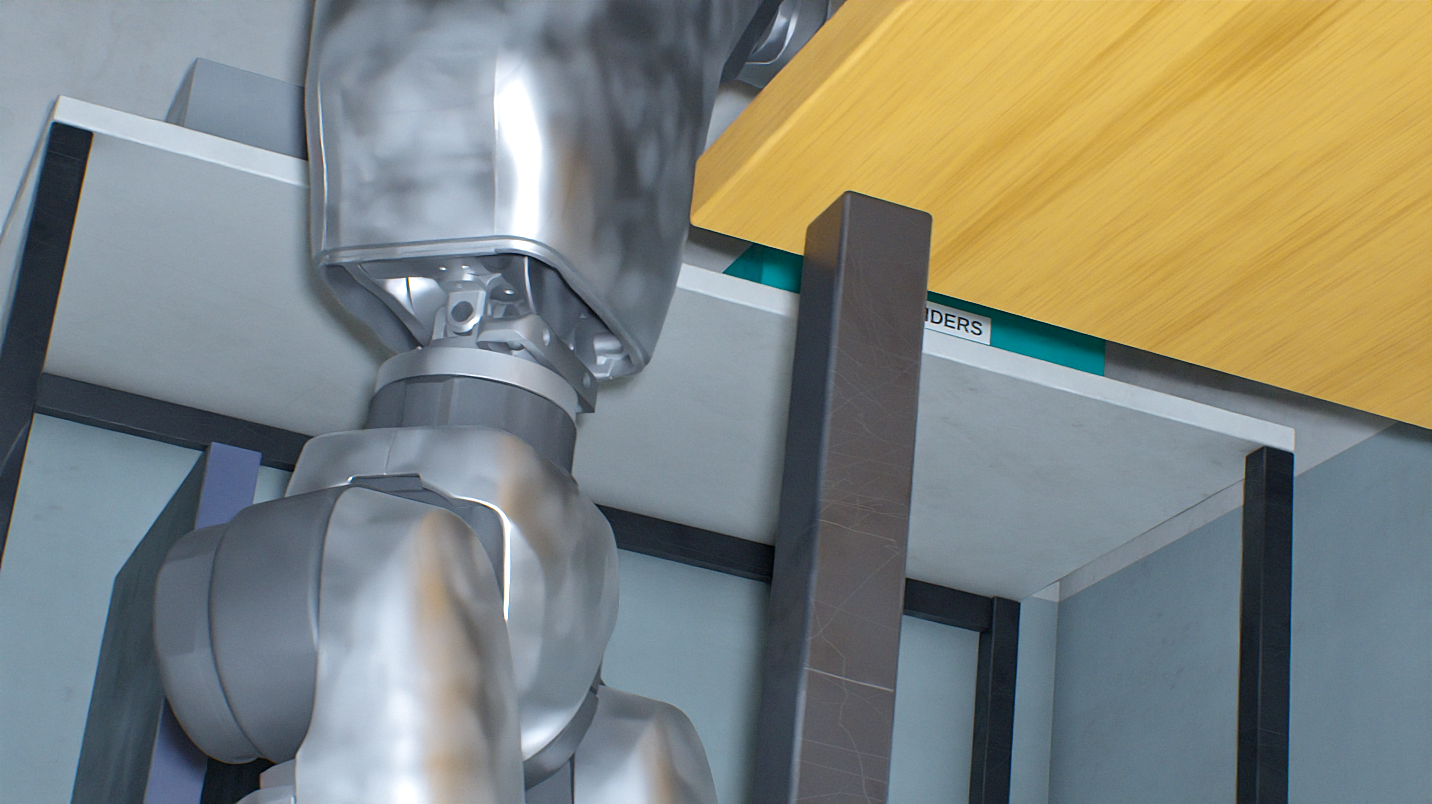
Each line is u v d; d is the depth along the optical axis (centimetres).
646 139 116.3
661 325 120.0
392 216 111.5
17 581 193.3
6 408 153.3
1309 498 194.0
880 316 106.4
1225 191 105.2
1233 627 199.4
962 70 98.8
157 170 165.1
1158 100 99.4
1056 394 182.7
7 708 190.1
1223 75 97.3
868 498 103.5
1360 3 92.1
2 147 203.7
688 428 194.7
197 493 163.5
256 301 181.6
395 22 112.2
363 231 111.9
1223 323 116.1
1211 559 204.8
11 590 192.9
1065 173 105.2
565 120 110.9
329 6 113.9
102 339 190.2
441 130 110.8
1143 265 111.8
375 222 111.8
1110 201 106.9
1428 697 174.9
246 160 164.1
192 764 156.2
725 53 126.5
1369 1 91.9
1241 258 110.3
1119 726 211.8
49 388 196.4
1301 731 187.7
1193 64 96.8
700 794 116.7
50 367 195.9
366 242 111.8
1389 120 99.1
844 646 101.0
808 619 100.9
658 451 199.3
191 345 189.6
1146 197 106.3
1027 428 188.6
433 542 95.5
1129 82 98.4
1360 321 114.6
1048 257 112.0
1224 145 101.9
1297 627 191.4
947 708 219.2
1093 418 185.8
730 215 111.3
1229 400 208.1
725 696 211.9
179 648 96.1
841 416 104.2
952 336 179.9
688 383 187.1
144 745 159.5
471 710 93.5
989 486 199.2
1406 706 176.9
